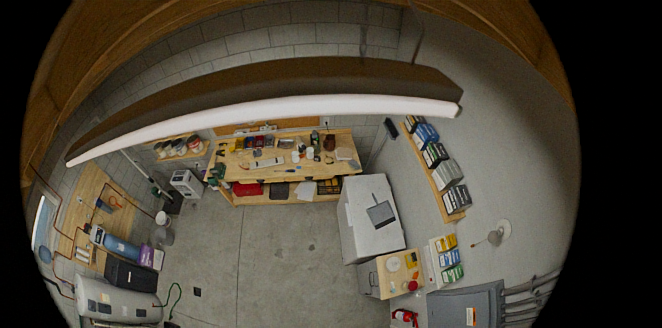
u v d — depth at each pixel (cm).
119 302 78.6
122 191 176.7
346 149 192.2
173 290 168.5
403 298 125.7
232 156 200.5
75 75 13.5
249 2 88.4
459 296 48.6
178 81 139.6
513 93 28.9
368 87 17.5
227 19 101.0
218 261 203.9
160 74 127.4
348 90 17.9
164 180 289.9
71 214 68.8
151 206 244.5
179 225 237.9
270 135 208.5
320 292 175.6
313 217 239.9
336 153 190.1
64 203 59.7
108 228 133.6
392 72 17.3
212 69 137.1
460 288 56.4
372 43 122.2
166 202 264.5
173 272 187.0
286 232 228.8
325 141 180.2
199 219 245.1
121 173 179.0
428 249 102.0
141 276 144.0
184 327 133.1
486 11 10.2
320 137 208.5
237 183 238.9
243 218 244.8
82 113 91.3
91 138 19.0
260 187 234.6
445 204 74.7
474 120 60.0
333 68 17.9
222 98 18.0
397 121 154.8
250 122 186.2
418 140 101.4
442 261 73.7
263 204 245.9
